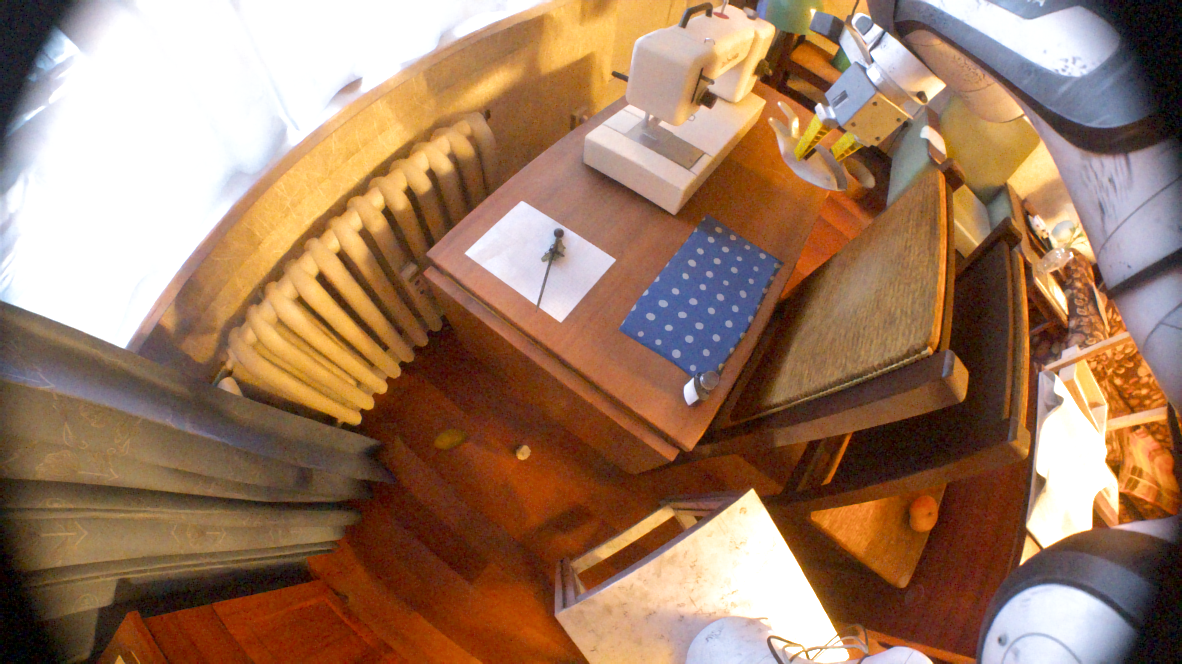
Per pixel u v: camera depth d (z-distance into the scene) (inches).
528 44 33.70
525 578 40.96
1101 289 38.43
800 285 30.68
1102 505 31.63
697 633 20.88
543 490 45.06
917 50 6.71
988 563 18.74
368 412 46.42
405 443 45.54
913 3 5.05
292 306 23.34
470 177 32.02
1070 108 2.50
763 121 29.71
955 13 4.06
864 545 26.90
